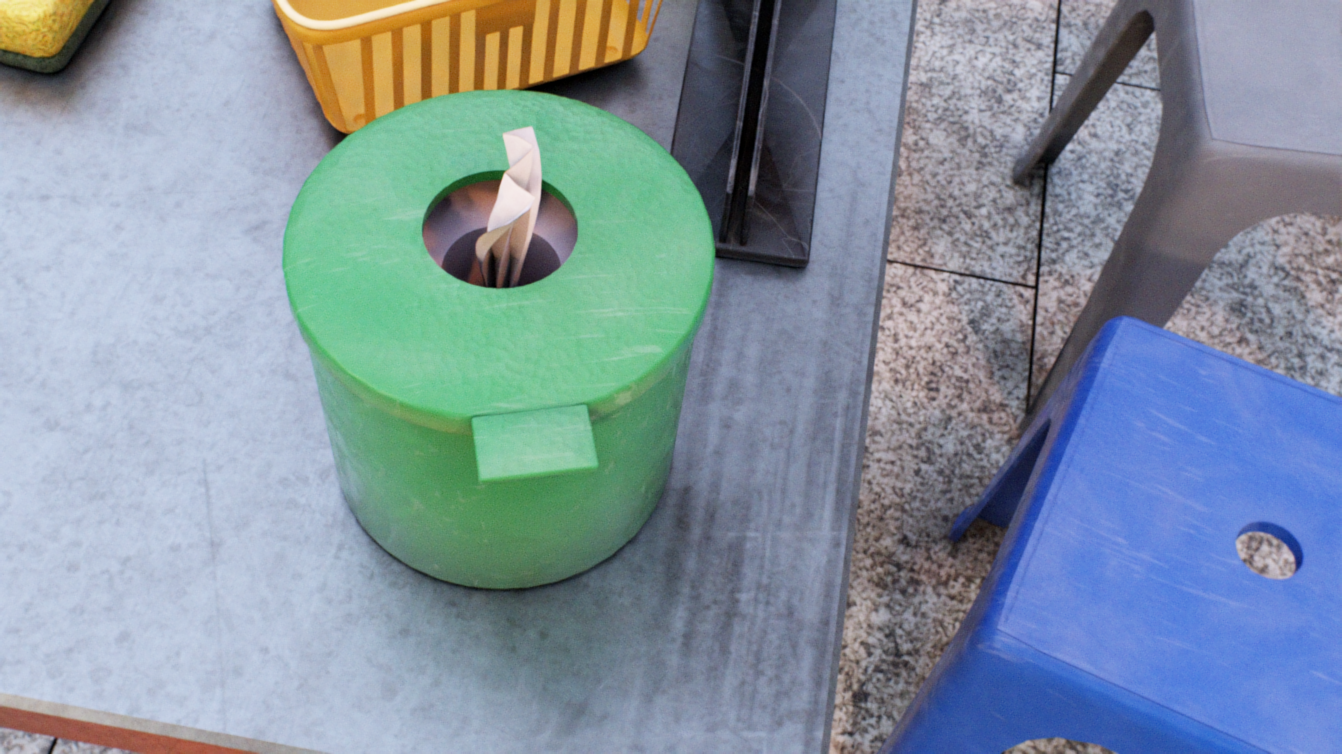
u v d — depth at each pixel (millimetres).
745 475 617
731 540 601
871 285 673
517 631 575
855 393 642
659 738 556
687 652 574
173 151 693
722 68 731
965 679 862
